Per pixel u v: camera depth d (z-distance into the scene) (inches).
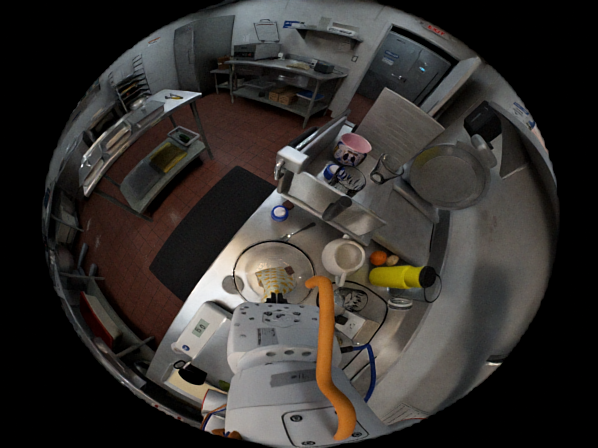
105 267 32.84
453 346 7.36
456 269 15.90
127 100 32.06
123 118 20.95
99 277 27.24
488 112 9.93
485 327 5.29
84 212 33.86
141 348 20.01
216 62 52.76
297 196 15.16
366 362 14.87
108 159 16.67
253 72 48.95
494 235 11.30
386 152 18.39
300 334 4.26
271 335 4.02
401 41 35.35
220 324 11.93
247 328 4.29
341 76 49.89
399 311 18.60
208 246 48.76
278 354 2.99
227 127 67.85
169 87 57.81
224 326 11.88
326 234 20.59
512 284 5.03
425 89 71.84
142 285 37.49
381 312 18.19
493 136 12.53
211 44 33.64
